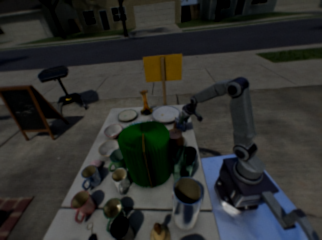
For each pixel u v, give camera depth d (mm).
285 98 2504
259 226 691
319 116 2059
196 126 2149
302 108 2240
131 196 693
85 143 2084
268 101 2483
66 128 2424
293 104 2345
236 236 669
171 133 840
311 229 437
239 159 652
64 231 603
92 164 800
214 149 1774
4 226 1292
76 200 638
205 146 1827
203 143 1870
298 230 666
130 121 1185
